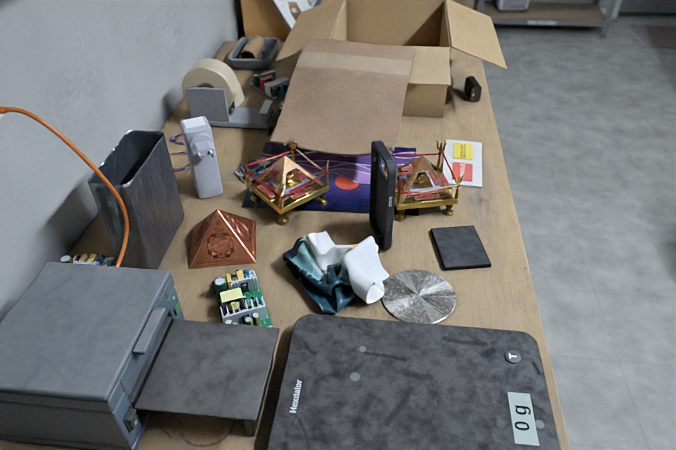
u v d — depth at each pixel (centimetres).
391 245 79.2
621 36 387.0
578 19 381.1
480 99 118.3
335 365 61.8
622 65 347.7
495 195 90.8
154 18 105.0
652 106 303.7
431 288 73.8
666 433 151.8
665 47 369.3
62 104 77.9
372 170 78.9
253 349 60.0
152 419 59.4
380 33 131.4
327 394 58.8
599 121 291.0
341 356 62.7
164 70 111.0
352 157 100.3
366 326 66.2
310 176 86.5
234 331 62.0
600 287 195.8
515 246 80.8
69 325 55.6
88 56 83.6
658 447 148.7
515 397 58.3
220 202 90.1
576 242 215.0
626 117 294.1
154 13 104.9
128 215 70.0
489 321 69.6
